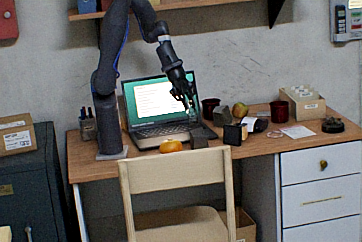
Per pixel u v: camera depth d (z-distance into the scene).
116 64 2.307
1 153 2.351
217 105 2.755
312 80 2.996
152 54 2.804
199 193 2.989
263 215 2.698
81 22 2.698
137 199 2.935
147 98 2.672
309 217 2.513
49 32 2.683
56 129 2.816
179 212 2.546
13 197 2.289
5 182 2.266
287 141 2.423
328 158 2.450
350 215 2.562
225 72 2.897
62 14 2.672
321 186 2.481
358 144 2.459
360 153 2.474
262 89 2.958
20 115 2.488
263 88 2.957
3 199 2.284
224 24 2.828
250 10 2.833
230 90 2.927
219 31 2.833
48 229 2.354
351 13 2.900
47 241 2.368
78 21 2.694
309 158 2.433
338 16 2.864
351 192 2.519
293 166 2.429
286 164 2.420
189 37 2.814
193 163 2.106
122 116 2.714
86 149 2.538
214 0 2.517
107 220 2.997
